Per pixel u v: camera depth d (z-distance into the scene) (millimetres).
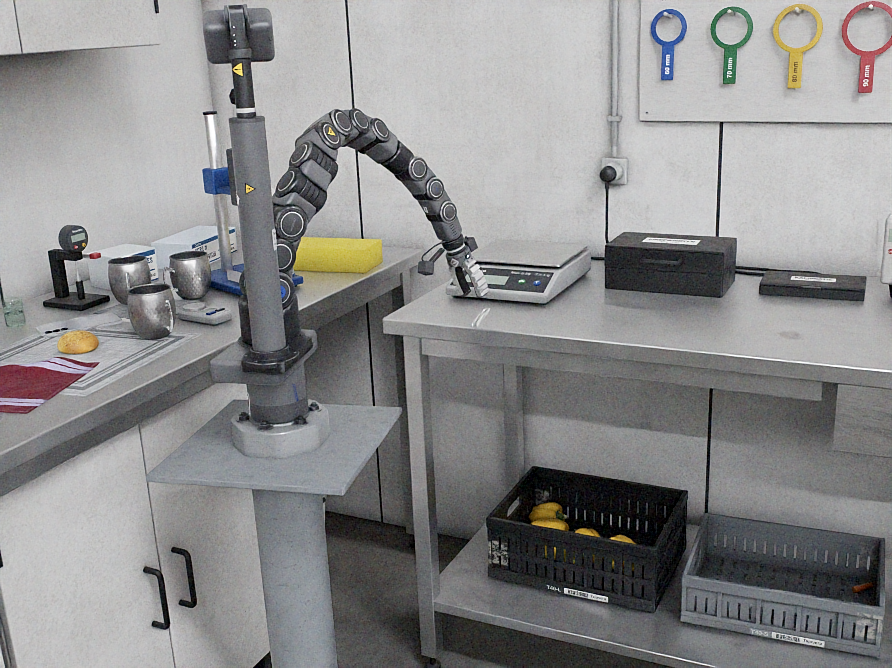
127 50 2570
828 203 2237
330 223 2832
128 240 2638
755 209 2310
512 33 2440
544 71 2433
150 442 1887
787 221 2287
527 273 2176
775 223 2300
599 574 2224
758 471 2492
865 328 1884
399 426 2933
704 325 1943
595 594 2239
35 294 2377
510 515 2437
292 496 1703
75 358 1906
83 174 2476
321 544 1769
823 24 2124
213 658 2127
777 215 2292
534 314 2061
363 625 2547
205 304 2241
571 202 2501
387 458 2986
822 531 2273
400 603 2637
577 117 2431
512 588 2320
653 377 1896
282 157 2837
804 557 2394
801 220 2273
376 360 2900
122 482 1829
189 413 1982
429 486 2205
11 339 2046
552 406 2692
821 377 1720
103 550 1801
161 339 2000
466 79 2527
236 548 2165
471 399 2797
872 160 2171
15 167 2290
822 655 2031
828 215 2244
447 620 2553
